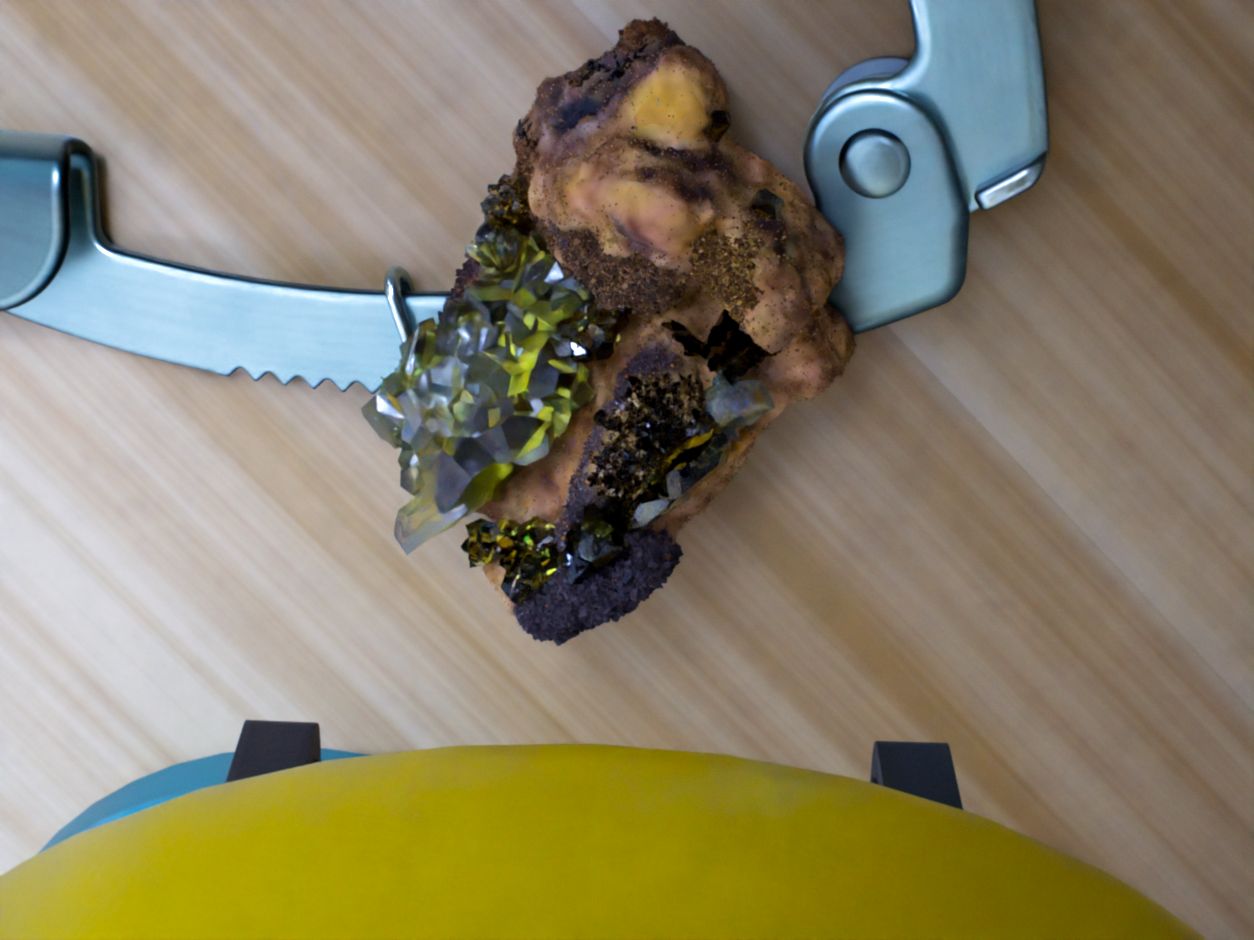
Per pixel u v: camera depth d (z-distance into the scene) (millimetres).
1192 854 245
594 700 249
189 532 250
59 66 236
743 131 228
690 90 210
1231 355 228
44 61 236
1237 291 226
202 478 248
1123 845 246
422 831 99
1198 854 245
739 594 243
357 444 244
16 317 245
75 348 245
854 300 220
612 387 223
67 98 237
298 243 238
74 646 256
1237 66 219
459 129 232
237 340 237
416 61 230
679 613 245
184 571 251
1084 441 233
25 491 251
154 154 237
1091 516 235
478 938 92
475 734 253
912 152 214
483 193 234
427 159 233
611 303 215
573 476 225
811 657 244
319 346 235
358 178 235
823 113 215
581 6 226
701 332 220
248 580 251
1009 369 232
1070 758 244
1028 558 237
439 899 94
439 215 235
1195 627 237
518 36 228
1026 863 105
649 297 212
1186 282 226
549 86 218
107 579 253
